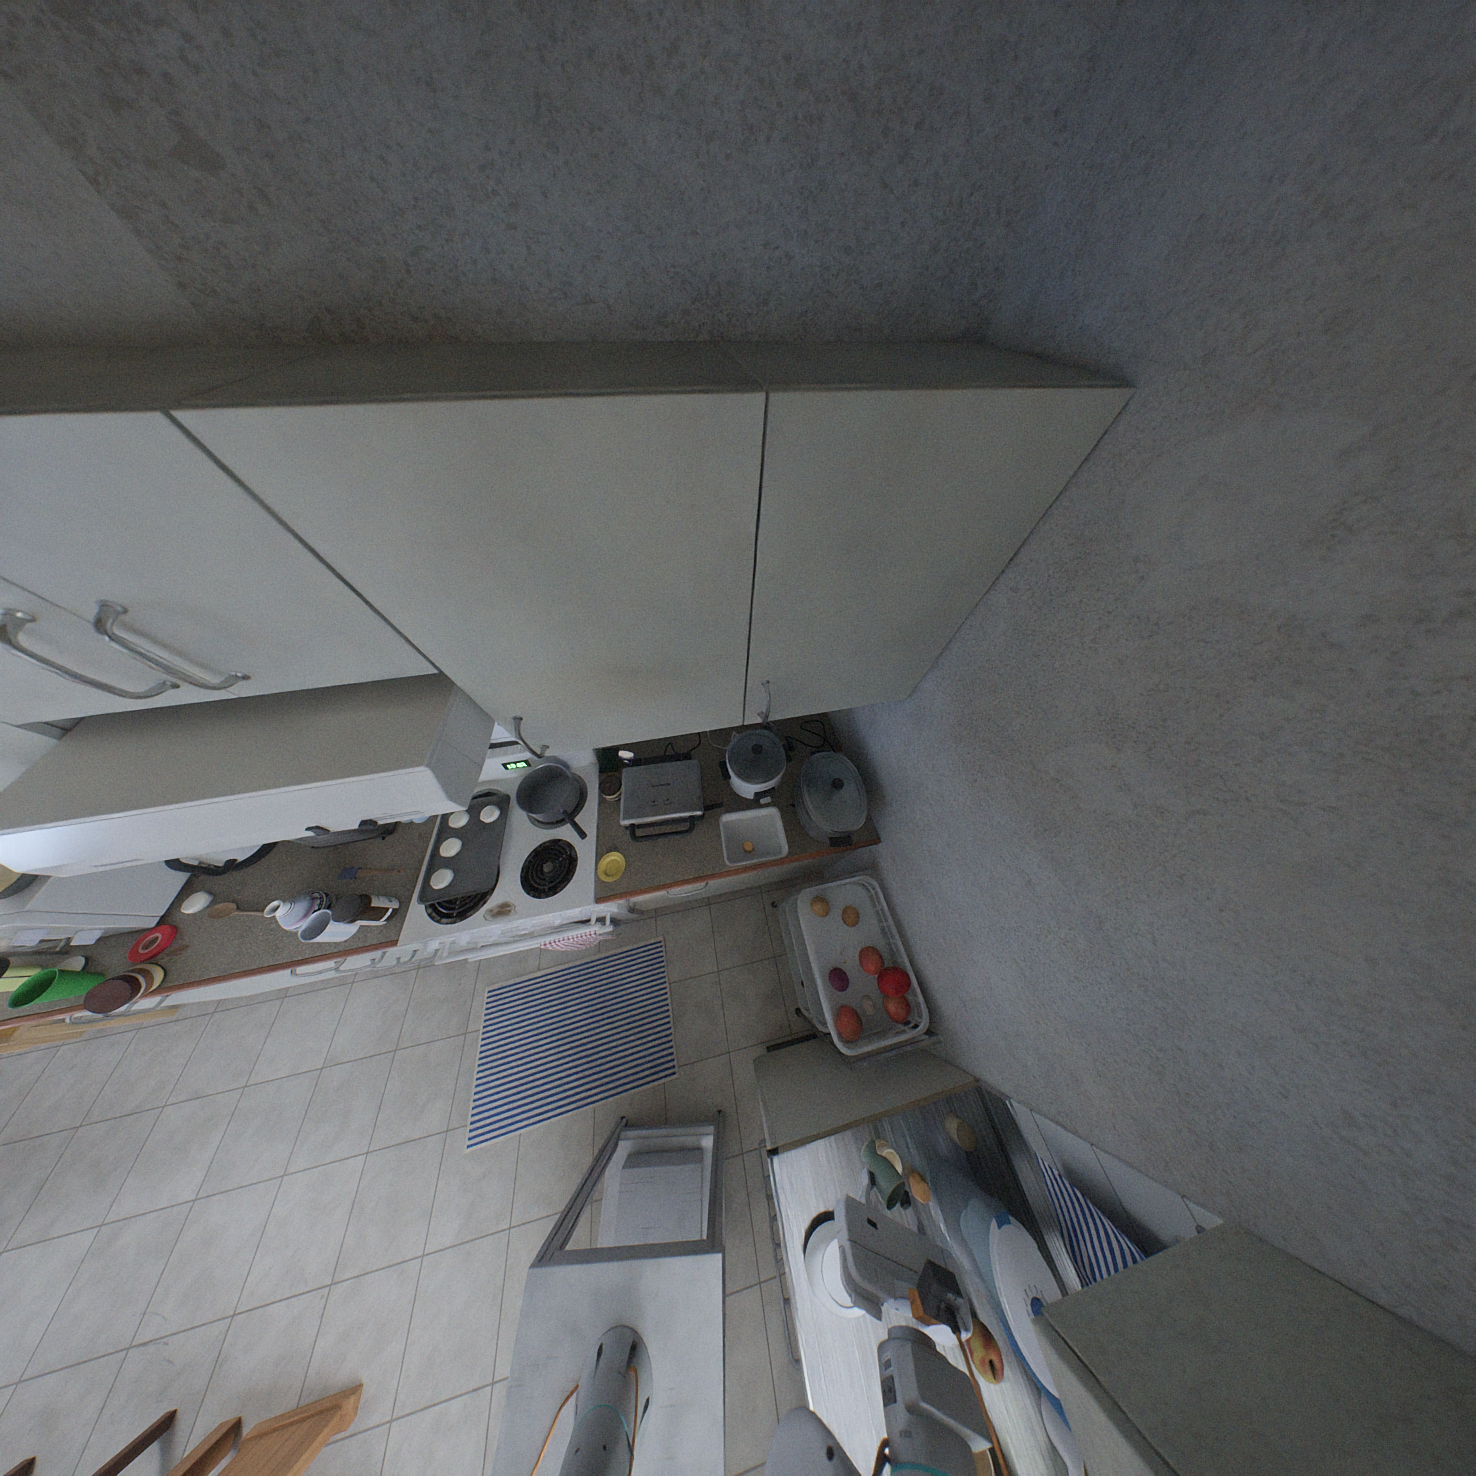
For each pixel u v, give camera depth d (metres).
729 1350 1.086
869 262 0.499
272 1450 0.923
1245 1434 0.283
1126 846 0.499
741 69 0.367
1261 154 0.312
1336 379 0.294
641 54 0.350
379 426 0.311
